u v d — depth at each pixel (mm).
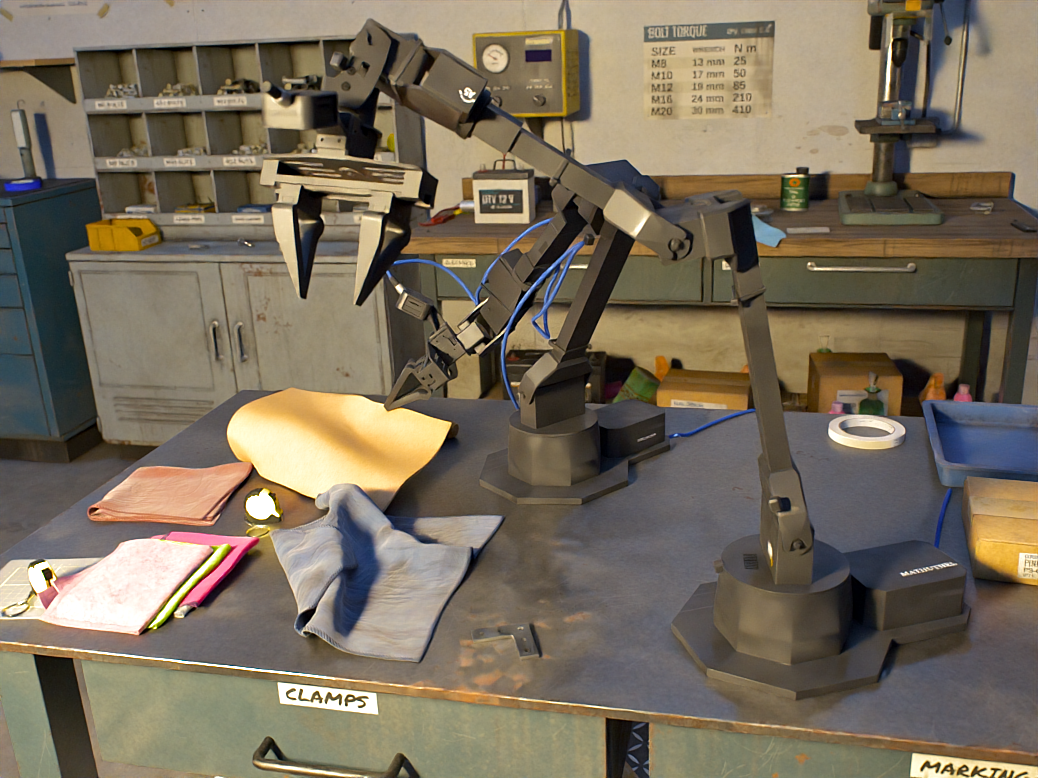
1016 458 1401
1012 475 1302
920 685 937
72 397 3785
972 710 901
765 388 920
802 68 3273
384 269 845
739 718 903
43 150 3997
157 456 1547
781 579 957
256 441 1438
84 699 2407
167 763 1143
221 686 1086
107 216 3685
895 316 3464
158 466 1473
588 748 1004
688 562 1172
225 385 3544
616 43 3377
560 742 1009
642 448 1470
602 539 1234
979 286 2712
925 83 3163
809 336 3554
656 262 2888
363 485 1358
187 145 3787
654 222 845
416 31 3513
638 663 988
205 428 1653
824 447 1475
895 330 3480
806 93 3295
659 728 977
